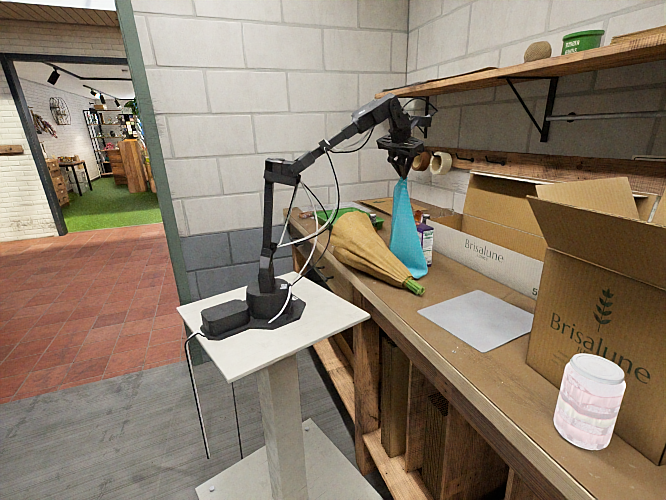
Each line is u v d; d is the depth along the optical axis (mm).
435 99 1803
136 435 1639
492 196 1183
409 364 1123
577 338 547
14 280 3431
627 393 485
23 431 1691
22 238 4710
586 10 1084
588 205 613
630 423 487
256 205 1938
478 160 1555
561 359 580
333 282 1350
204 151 1762
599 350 516
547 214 516
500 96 1421
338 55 1846
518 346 709
